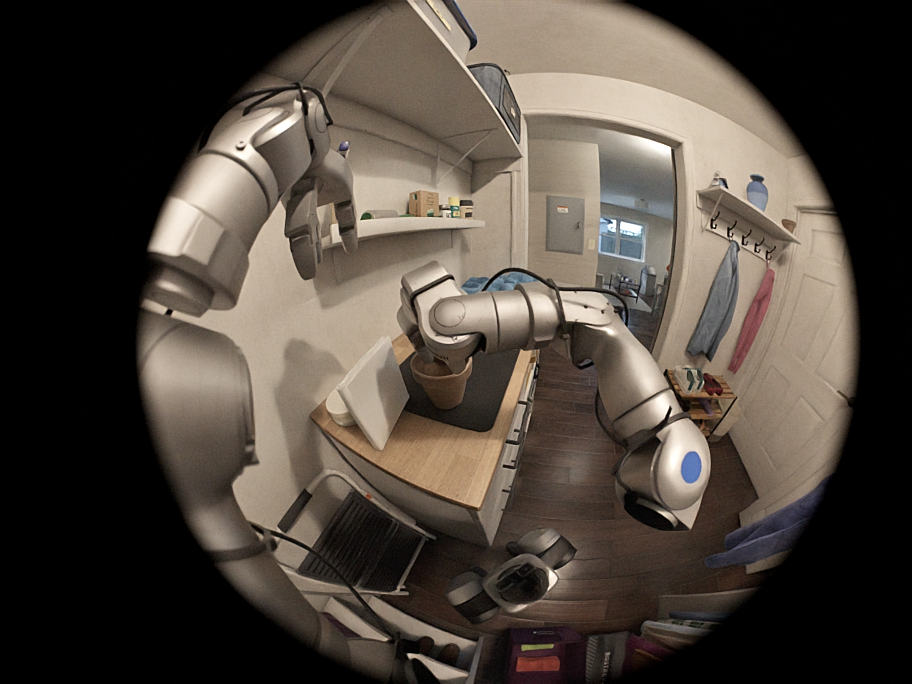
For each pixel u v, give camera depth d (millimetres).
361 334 521
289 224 90
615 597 319
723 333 767
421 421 376
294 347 306
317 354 374
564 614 305
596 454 1206
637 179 2047
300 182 86
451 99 291
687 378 896
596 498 914
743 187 372
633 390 146
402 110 295
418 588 430
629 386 149
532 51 287
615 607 266
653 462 105
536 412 1604
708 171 467
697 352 946
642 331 2866
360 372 267
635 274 5295
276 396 253
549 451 1275
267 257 201
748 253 562
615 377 162
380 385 319
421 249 732
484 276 1241
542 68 418
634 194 2907
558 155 1563
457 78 200
